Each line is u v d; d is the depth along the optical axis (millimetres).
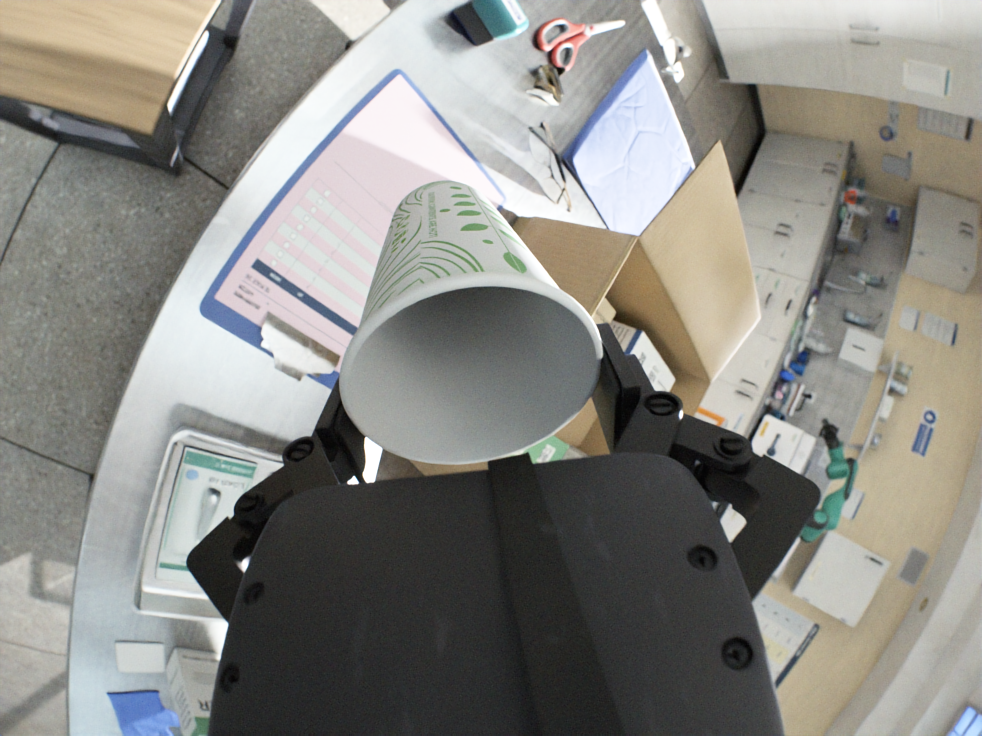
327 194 373
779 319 2428
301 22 851
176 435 316
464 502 79
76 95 176
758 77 2136
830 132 2577
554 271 468
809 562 2059
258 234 342
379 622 57
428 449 147
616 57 556
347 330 445
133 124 227
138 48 197
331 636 55
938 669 1127
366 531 74
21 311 600
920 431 2055
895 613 1709
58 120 457
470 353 183
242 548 92
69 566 810
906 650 1369
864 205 2816
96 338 792
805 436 2147
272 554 71
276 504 101
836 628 1901
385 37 340
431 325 190
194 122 710
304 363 411
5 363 588
